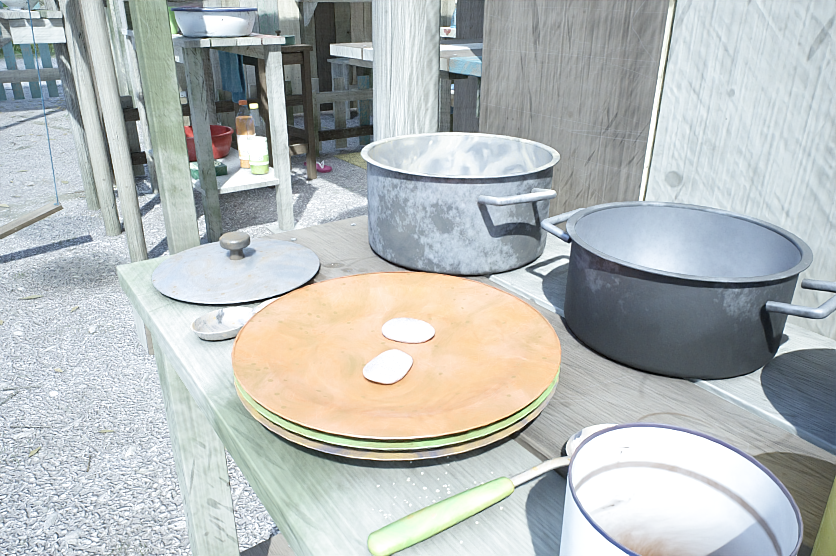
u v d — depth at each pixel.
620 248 0.628
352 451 0.381
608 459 0.300
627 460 0.304
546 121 0.792
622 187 0.721
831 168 0.540
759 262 0.567
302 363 0.463
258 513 1.233
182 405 0.646
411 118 0.889
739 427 0.438
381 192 0.673
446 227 0.643
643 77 0.667
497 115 0.862
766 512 0.269
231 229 2.725
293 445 0.418
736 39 0.580
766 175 0.586
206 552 0.728
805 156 0.555
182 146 2.104
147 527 1.199
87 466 1.347
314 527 0.354
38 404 1.555
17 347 1.805
